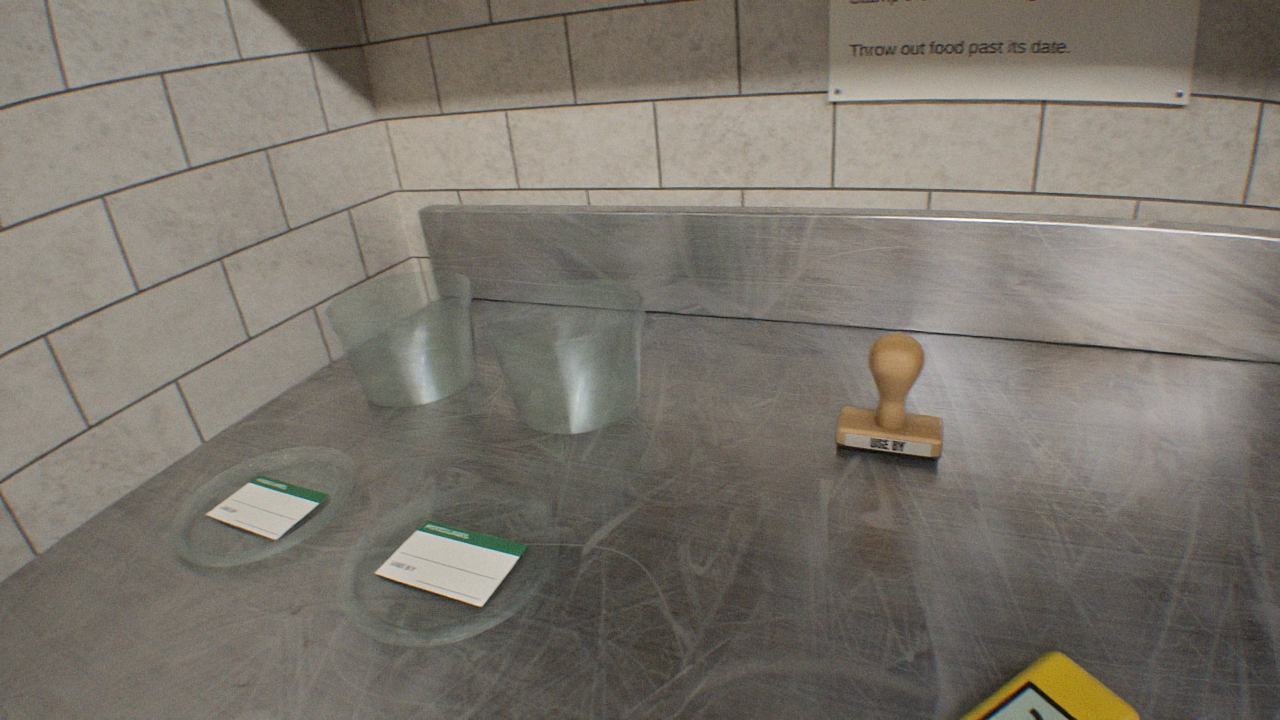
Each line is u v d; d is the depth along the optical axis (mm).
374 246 698
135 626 314
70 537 384
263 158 560
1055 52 430
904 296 530
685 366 523
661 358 540
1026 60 440
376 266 703
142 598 332
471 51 605
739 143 552
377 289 708
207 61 497
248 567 352
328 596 329
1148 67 410
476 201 682
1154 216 453
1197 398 411
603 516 369
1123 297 463
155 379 489
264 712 266
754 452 410
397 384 541
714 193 580
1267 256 409
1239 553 288
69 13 388
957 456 387
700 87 543
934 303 523
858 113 505
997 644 267
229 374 552
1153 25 397
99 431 449
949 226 492
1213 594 269
